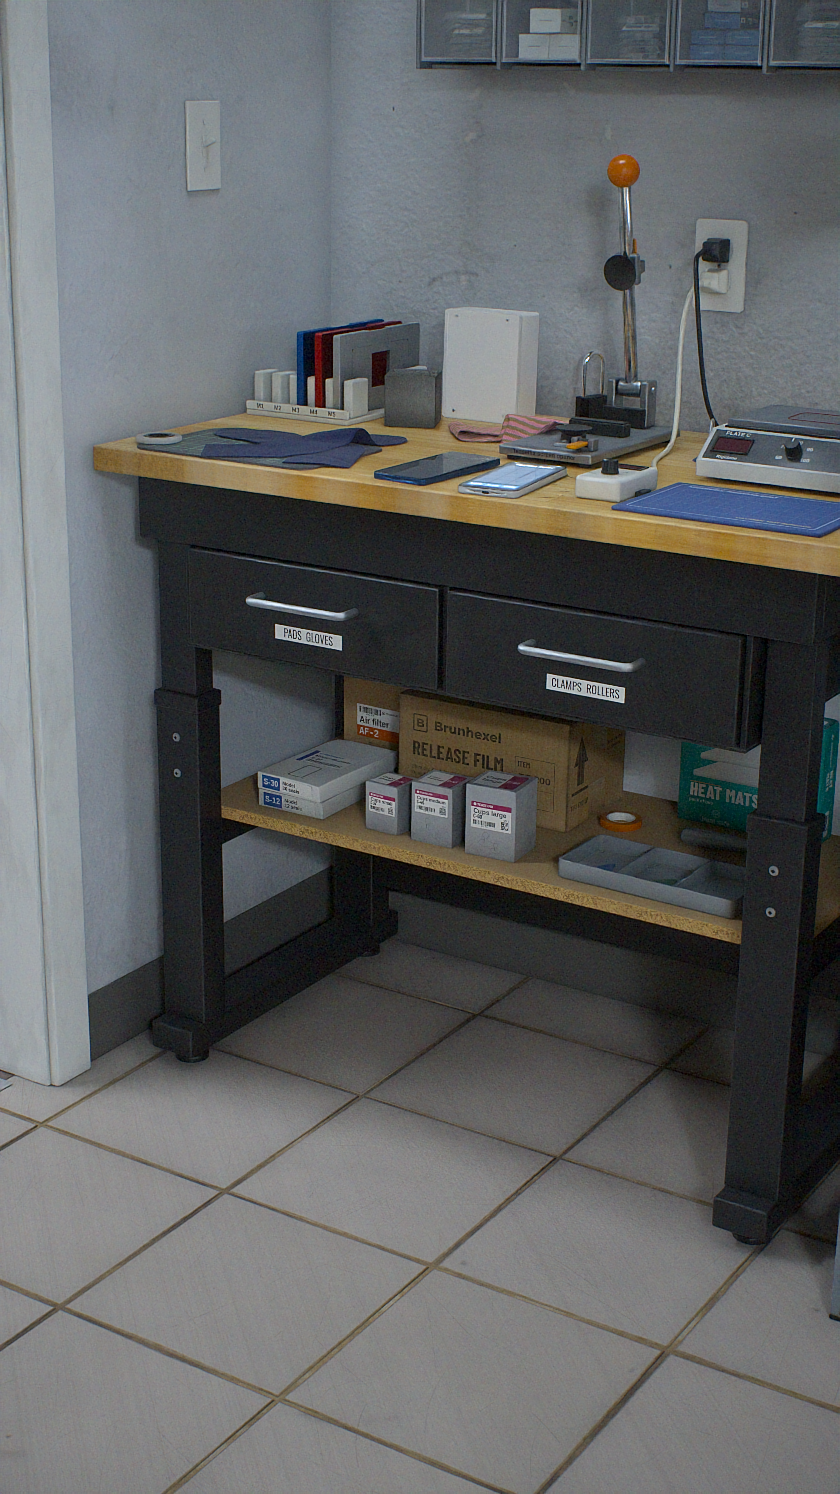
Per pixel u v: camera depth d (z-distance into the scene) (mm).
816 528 2157
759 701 2265
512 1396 2151
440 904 3205
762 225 2638
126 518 2722
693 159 2665
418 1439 2082
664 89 2661
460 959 3210
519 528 2300
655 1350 2231
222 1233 2447
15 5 2362
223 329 2823
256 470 2477
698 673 2254
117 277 2620
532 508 2284
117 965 2878
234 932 3102
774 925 2314
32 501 2539
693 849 2646
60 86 2471
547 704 2370
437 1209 2505
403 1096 2781
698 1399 2149
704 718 2265
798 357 2659
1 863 2725
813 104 2560
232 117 2756
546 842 2664
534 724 2676
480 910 3057
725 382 2723
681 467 2508
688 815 2747
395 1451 2062
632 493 2317
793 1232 2466
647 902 2476
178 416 2775
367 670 2497
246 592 2566
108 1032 2883
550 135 2765
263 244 2864
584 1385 2170
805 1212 2506
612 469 2314
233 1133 2677
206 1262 2387
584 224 2773
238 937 3113
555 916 2987
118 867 2841
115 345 2641
